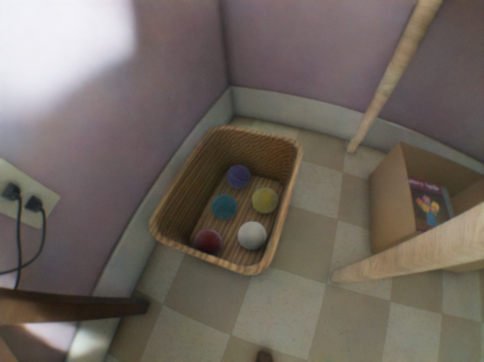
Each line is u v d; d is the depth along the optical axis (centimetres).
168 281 51.0
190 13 35.0
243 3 41.3
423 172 54.2
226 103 72.2
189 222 54.0
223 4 42.6
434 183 53.2
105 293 38.4
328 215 59.3
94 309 28.3
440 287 46.5
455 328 40.1
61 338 27.6
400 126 59.1
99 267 36.8
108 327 40.8
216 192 63.5
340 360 40.4
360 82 52.6
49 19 12.6
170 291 49.7
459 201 53.5
